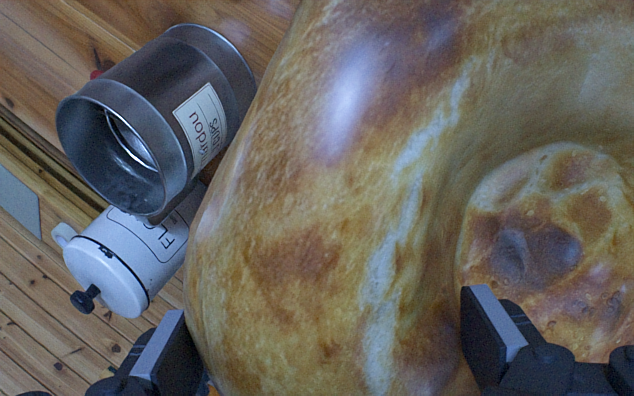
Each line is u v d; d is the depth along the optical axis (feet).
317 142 0.358
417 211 0.394
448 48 0.363
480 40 0.371
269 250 0.373
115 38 1.800
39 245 7.722
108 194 1.578
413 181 0.382
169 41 1.503
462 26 0.365
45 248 7.733
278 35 1.471
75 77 2.060
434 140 0.381
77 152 1.545
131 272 1.772
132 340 7.465
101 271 1.754
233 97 1.542
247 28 1.506
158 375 0.378
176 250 1.946
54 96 2.224
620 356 0.323
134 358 0.423
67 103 1.408
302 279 0.371
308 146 0.360
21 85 2.309
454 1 0.363
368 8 0.361
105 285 1.792
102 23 1.780
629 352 0.318
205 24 1.569
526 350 0.350
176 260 1.960
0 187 7.213
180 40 1.502
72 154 1.530
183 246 1.979
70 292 7.510
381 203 0.369
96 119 1.589
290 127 0.365
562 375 0.315
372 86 0.354
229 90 1.528
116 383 0.349
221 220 0.399
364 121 0.356
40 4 1.879
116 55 1.854
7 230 7.646
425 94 0.363
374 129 0.357
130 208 1.558
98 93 1.301
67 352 7.008
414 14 0.360
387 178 0.367
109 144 1.638
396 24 0.358
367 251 0.375
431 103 0.368
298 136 0.363
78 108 1.493
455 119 0.385
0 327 6.822
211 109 1.468
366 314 0.391
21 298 7.170
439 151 0.389
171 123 1.356
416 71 0.358
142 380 0.375
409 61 0.356
